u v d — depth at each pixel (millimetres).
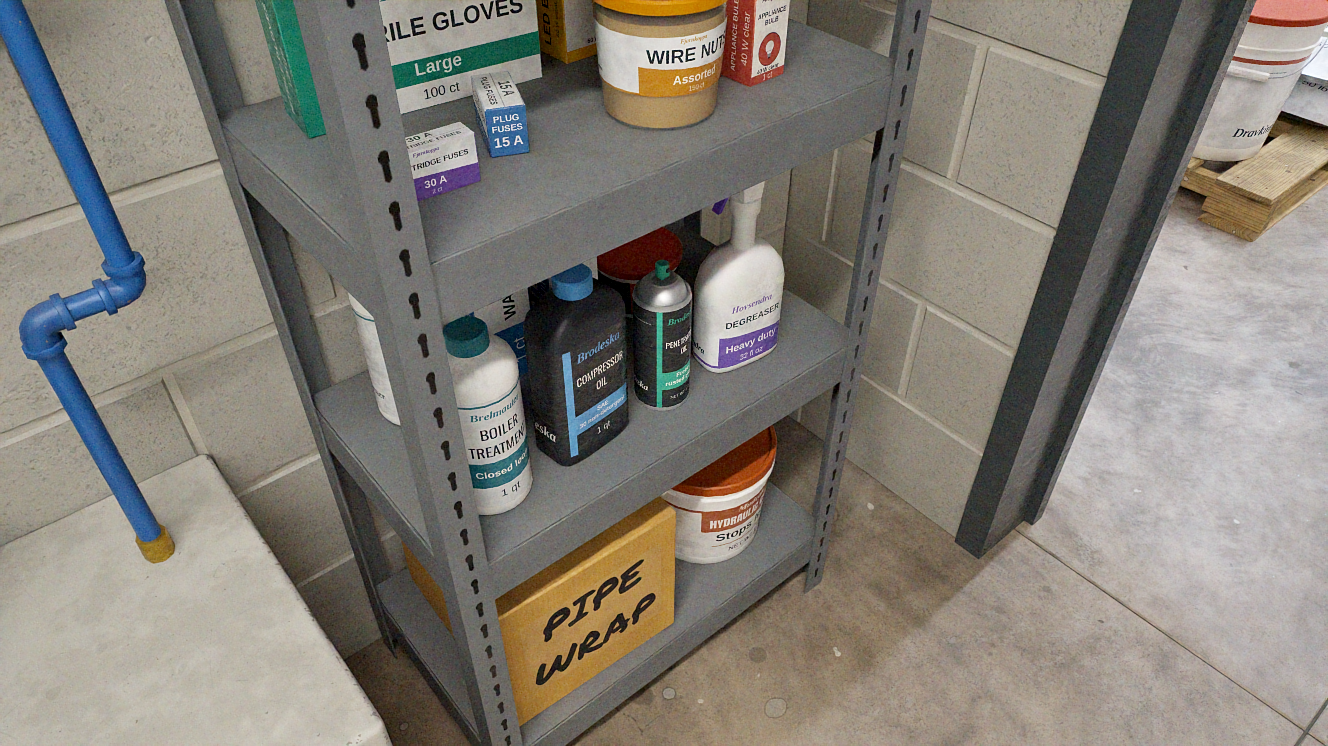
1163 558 1579
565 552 1003
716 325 1092
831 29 1345
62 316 763
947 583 1540
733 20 898
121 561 953
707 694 1387
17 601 916
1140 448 1776
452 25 856
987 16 1148
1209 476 1722
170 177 898
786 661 1429
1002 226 1261
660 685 1398
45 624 896
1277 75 2218
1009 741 1333
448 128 756
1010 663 1427
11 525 969
